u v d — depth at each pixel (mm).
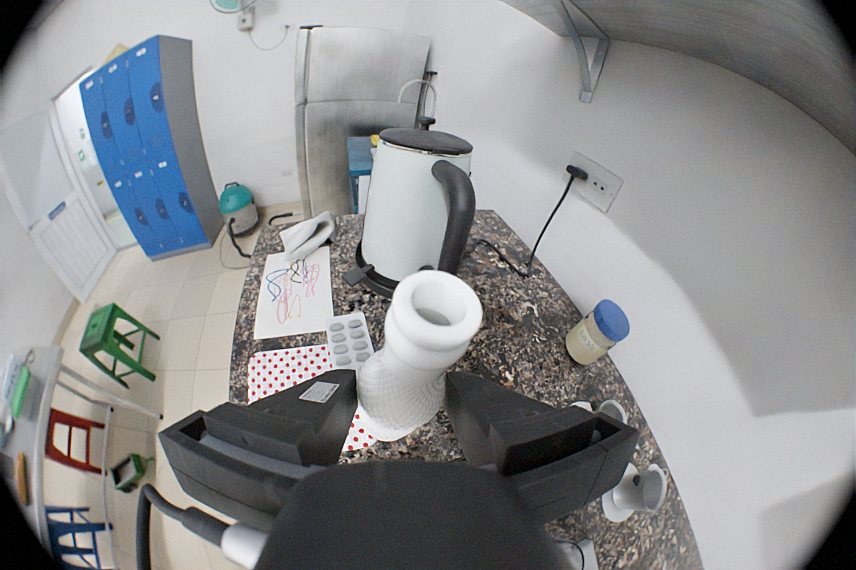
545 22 204
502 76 434
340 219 454
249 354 218
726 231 114
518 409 74
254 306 268
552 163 393
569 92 291
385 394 92
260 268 320
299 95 657
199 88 678
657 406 206
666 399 193
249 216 1436
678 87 109
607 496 135
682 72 90
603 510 122
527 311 364
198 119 840
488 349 301
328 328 275
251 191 1426
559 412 57
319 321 282
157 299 847
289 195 1784
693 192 151
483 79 504
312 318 282
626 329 239
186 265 1142
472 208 190
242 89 905
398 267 303
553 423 51
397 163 221
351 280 292
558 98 320
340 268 358
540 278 434
